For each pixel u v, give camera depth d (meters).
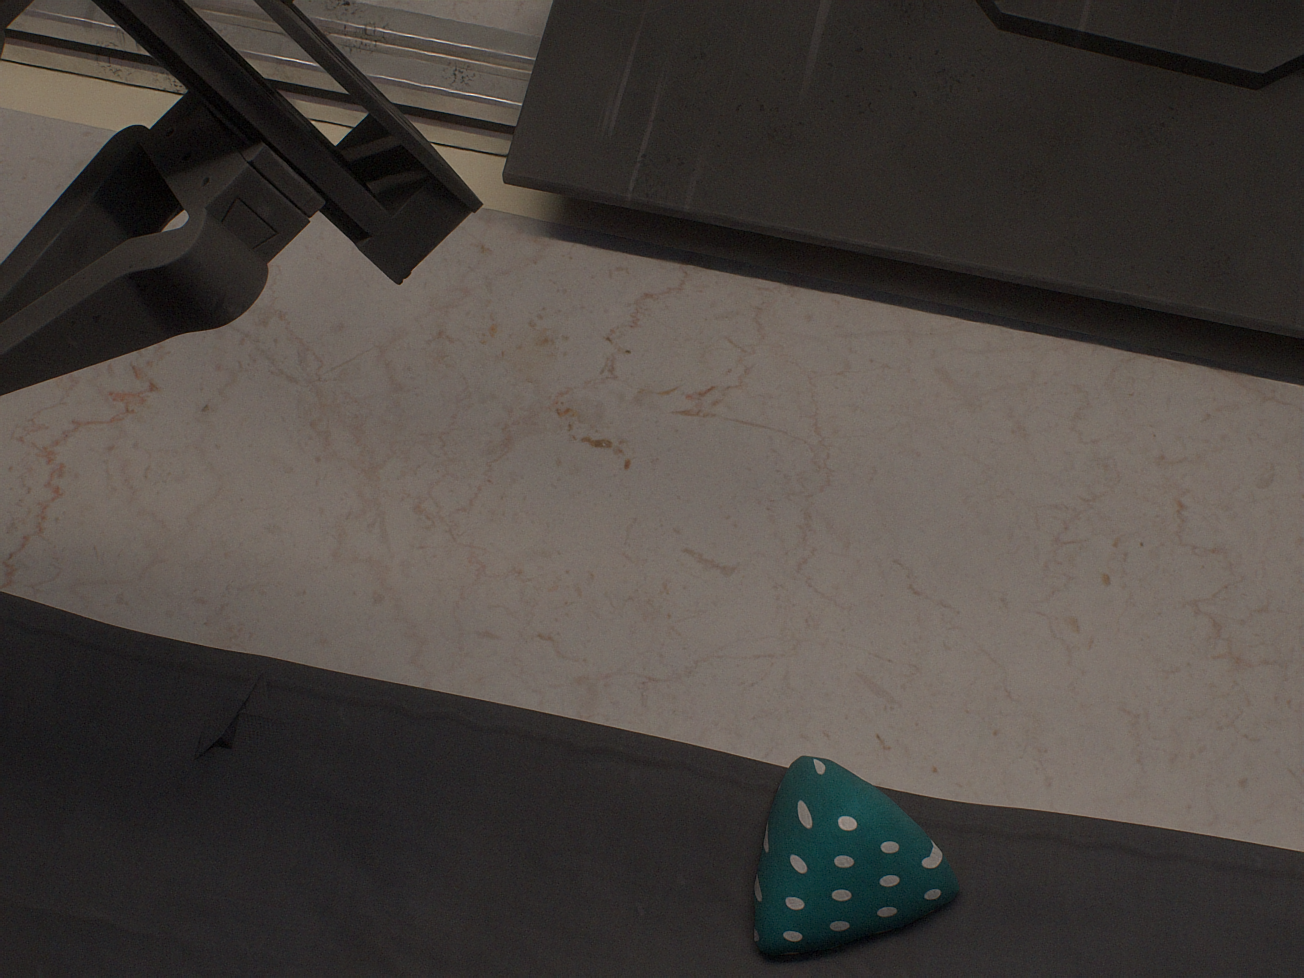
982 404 0.834
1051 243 0.820
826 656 0.793
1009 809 0.771
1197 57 0.843
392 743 0.775
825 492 0.818
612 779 0.772
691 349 0.841
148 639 0.788
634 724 0.781
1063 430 0.831
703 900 0.756
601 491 0.816
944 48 0.853
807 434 0.828
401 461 0.819
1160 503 0.820
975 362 0.842
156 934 0.743
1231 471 0.826
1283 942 0.755
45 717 0.775
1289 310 0.811
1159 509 0.819
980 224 0.822
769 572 0.805
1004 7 0.850
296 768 0.771
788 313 0.848
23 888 0.748
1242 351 0.846
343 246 0.855
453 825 0.764
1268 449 0.830
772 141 0.834
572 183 0.825
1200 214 0.826
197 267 0.515
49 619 0.790
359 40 0.862
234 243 0.522
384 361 0.836
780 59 0.849
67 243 0.541
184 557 0.802
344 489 0.814
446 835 0.762
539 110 0.837
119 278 0.519
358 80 0.528
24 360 0.525
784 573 0.805
